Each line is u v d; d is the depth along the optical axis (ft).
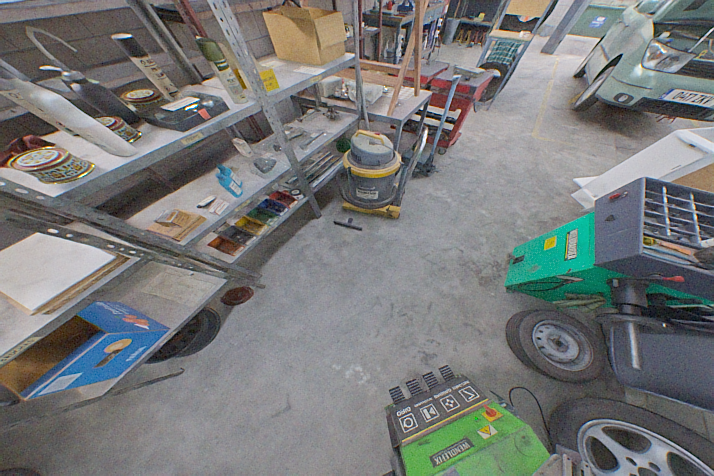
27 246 2.096
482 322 4.499
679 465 2.921
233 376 3.824
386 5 9.154
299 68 3.331
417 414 2.825
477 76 5.582
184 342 3.725
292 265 5.123
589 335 3.964
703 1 6.537
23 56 3.454
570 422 3.197
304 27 3.009
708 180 4.167
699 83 6.590
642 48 6.958
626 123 9.787
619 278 2.744
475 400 2.804
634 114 10.341
